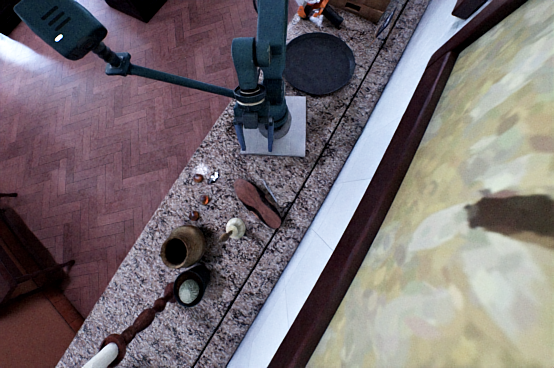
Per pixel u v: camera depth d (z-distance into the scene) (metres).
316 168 0.588
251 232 0.565
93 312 0.556
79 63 2.047
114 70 0.331
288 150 0.595
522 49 0.146
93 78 1.965
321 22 0.715
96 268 1.486
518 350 0.068
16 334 1.093
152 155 1.665
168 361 0.505
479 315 0.086
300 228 0.554
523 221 0.089
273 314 0.404
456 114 0.185
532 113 0.113
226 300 0.529
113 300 0.559
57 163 1.764
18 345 1.057
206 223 0.585
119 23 2.125
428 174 0.178
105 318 0.549
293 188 0.582
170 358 0.507
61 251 1.552
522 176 0.100
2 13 2.224
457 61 0.237
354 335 0.150
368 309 0.153
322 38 0.692
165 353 0.511
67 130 1.843
